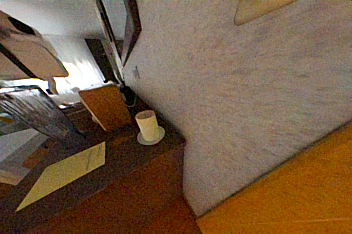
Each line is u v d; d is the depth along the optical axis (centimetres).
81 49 303.3
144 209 37.1
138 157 21.3
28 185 18.2
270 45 7.3
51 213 13.8
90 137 31.2
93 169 19.7
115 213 25.3
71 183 17.6
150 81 40.4
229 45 9.7
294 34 6.2
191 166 33.5
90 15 208.3
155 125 23.3
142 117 22.3
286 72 7.1
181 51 16.4
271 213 10.8
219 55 11.0
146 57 33.8
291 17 6.1
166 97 30.6
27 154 36.5
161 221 62.0
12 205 15.3
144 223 49.0
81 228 20.2
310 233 8.4
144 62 38.1
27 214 14.0
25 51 18.4
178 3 13.4
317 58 5.8
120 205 24.6
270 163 10.3
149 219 50.5
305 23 5.8
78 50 301.3
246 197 13.3
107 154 23.2
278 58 7.2
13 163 31.4
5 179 29.7
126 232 39.7
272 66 7.6
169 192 44.7
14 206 15.2
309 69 6.2
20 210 14.6
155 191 33.5
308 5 5.5
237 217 17.1
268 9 6.5
